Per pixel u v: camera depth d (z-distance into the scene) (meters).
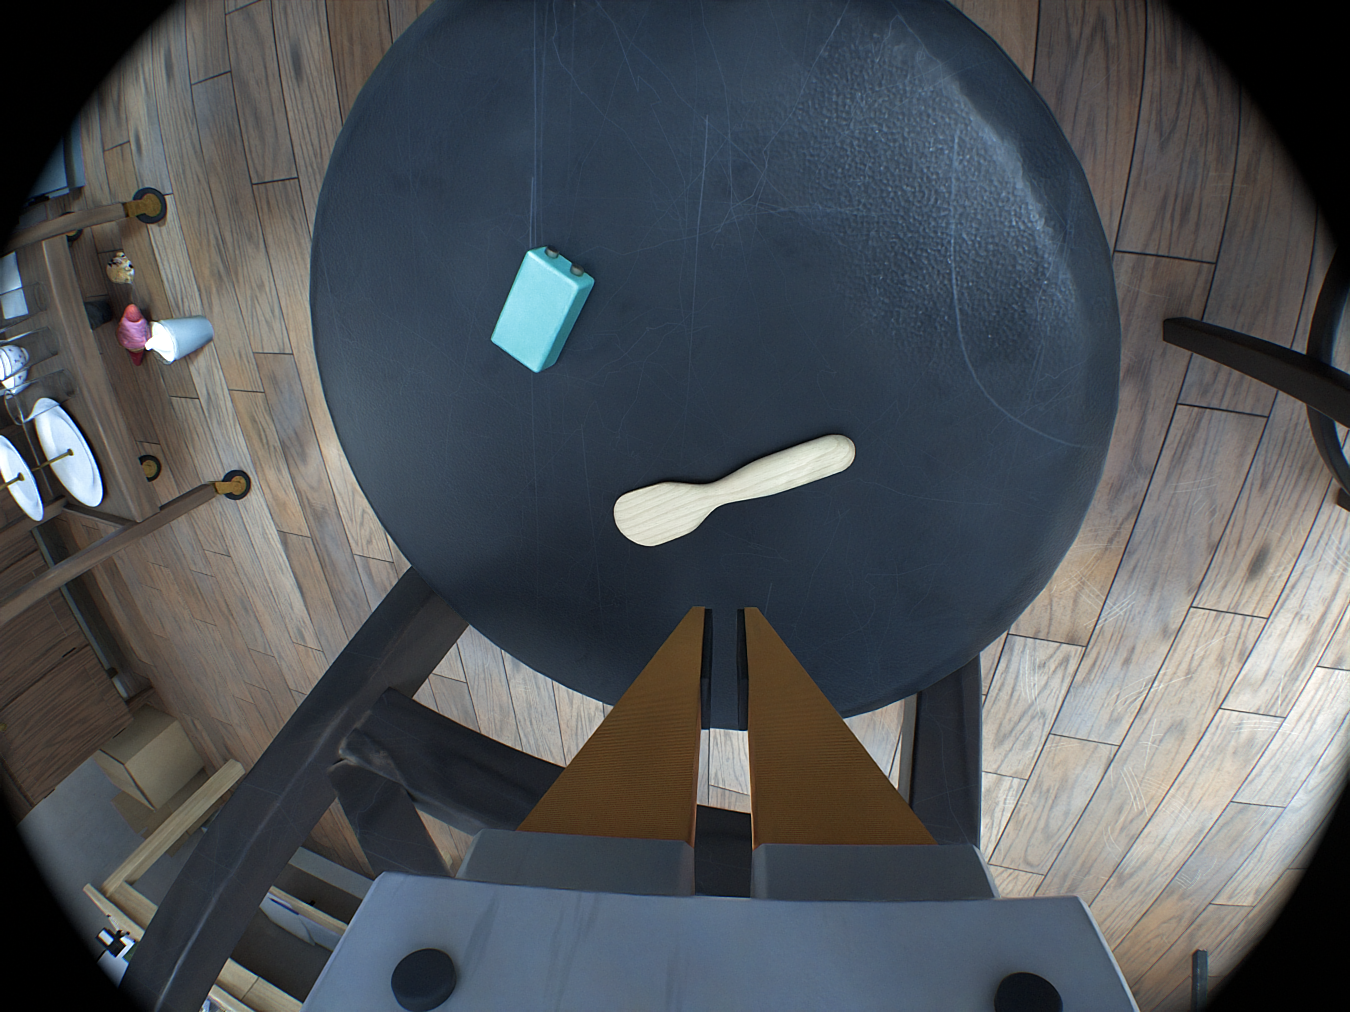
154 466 1.561
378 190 0.275
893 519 0.270
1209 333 0.633
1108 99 0.628
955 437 0.245
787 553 0.294
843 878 0.077
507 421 0.310
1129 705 0.988
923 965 0.056
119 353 1.424
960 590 0.278
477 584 0.381
